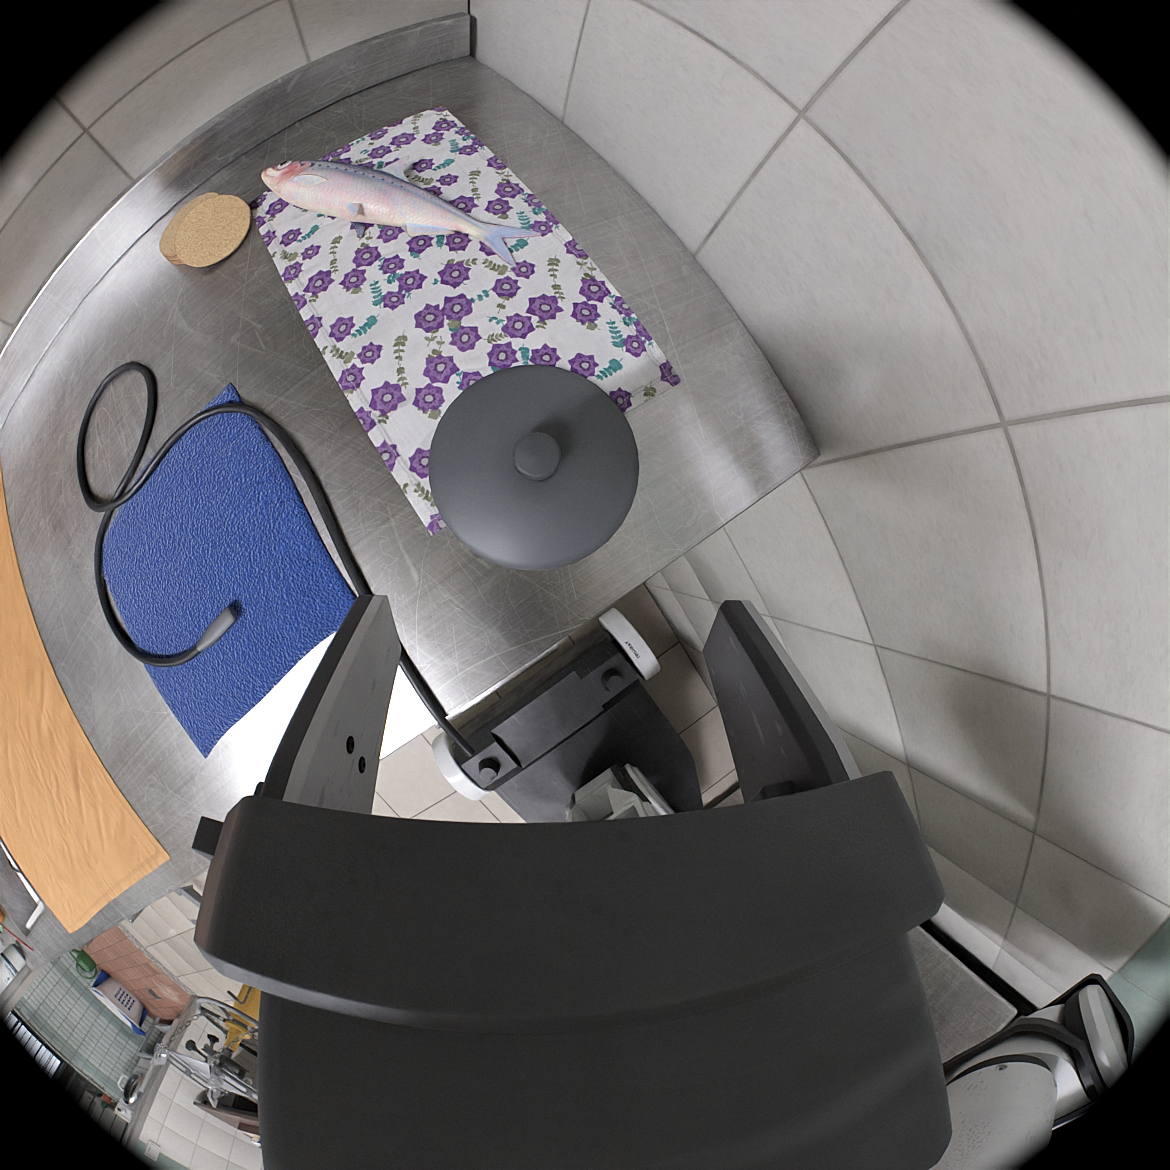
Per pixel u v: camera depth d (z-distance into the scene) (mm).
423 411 237
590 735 993
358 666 78
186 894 868
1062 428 109
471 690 258
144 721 212
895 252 137
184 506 210
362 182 181
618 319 252
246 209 178
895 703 380
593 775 1004
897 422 214
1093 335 67
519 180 227
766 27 68
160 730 216
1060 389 99
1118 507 92
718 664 107
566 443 246
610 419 251
